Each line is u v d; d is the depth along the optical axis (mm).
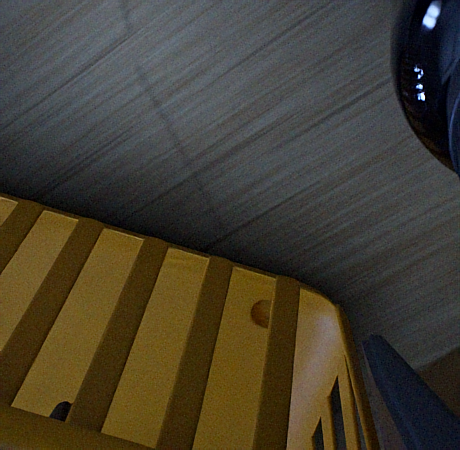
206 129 183
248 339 201
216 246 195
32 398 217
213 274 176
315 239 192
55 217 191
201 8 172
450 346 200
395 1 116
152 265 173
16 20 178
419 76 108
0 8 177
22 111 187
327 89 176
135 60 178
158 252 178
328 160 183
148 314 202
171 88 180
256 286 194
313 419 199
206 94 180
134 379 211
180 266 194
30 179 194
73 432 122
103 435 123
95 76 181
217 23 173
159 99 181
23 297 204
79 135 187
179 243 196
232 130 182
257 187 188
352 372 164
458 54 104
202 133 184
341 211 188
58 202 195
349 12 168
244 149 184
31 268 200
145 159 188
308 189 186
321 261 194
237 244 195
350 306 198
